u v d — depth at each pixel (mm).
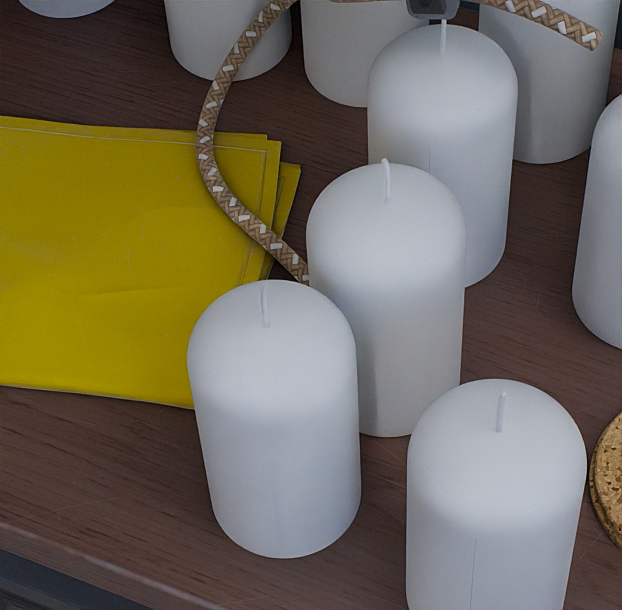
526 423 627
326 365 655
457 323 737
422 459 629
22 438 787
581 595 725
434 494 623
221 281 826
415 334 715
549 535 628
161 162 875
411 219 690
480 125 738
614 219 736
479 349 806
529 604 669
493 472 616
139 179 869
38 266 837
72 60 938
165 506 761
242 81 922
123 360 800
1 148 887
